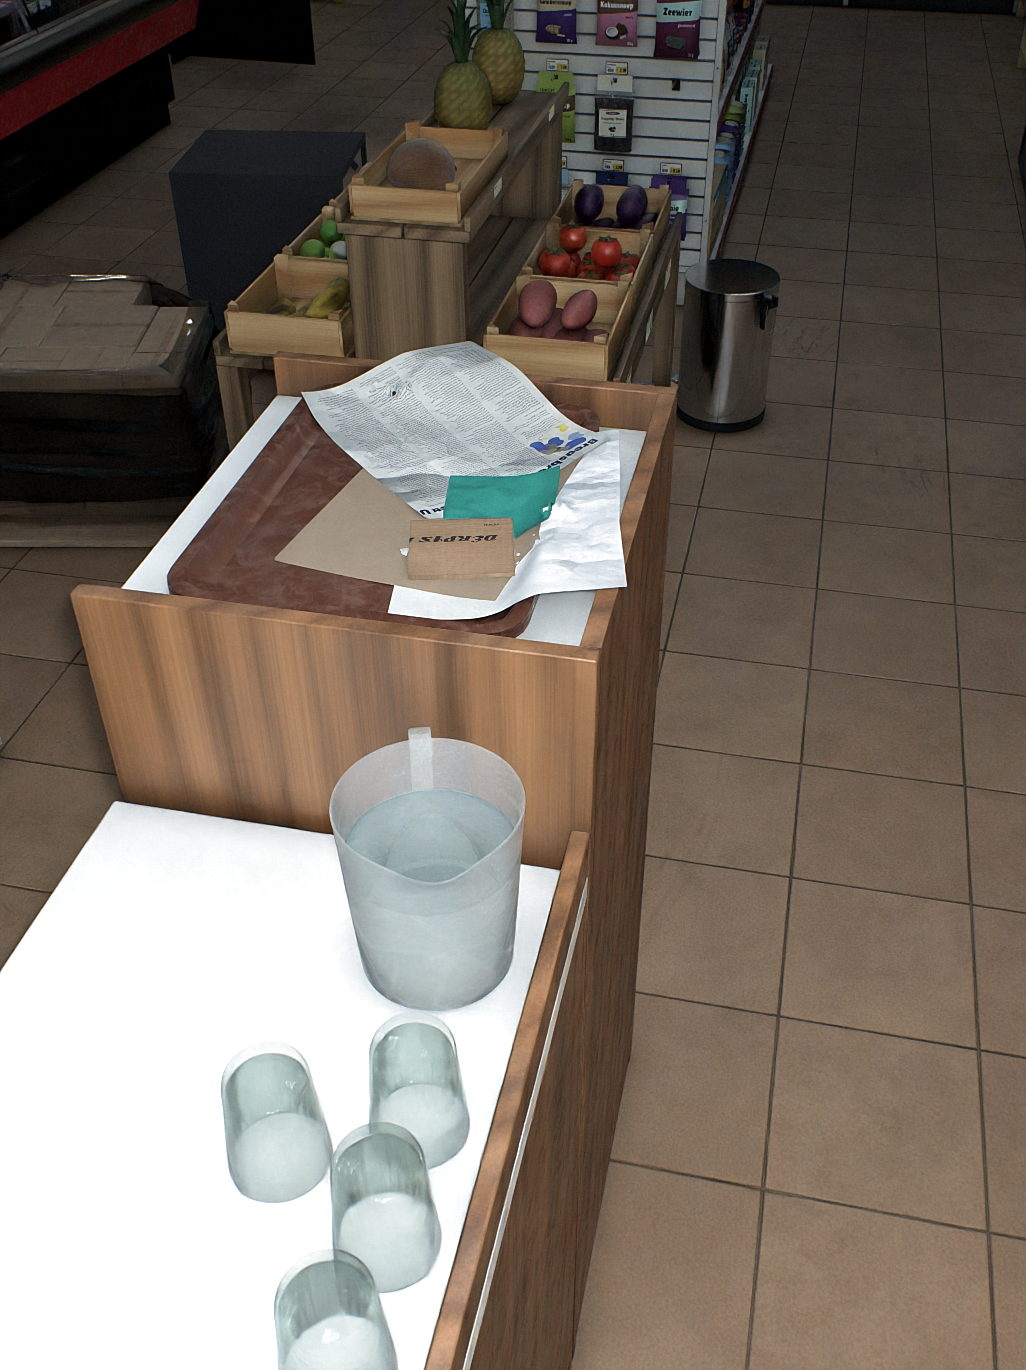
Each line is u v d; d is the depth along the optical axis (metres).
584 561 1.166
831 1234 1.895
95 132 5.451
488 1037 1.045
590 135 4.159
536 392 1.432
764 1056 2.130
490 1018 1.059
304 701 1.144
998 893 2.401
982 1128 2.029
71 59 4.866
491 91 2.948
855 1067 2.113
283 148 3.857
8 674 2.912
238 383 2.656
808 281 4.634
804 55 7.043
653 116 4.085
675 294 3.260
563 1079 1.201
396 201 2.383
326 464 1.363
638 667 1.396
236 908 1.150
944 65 6.873
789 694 2.848
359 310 2.505
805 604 3.109
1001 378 4.033
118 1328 0.867
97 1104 0.999
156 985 1.086
